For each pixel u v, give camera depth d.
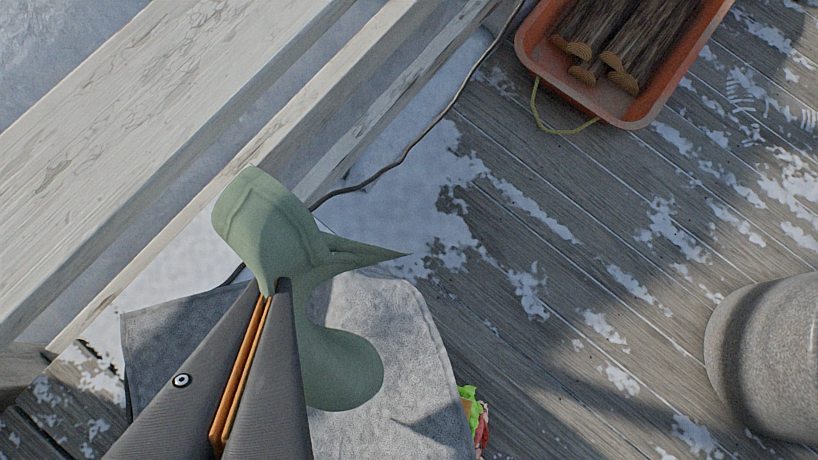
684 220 1.514
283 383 0.140
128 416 0.586
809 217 1.536
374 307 0.565
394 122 1.487
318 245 0.181
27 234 0.495
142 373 0.598
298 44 0.568
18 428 0.584
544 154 1.538
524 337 1.412
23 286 0.484
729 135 1.585
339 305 0.574
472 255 1.456
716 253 1.499
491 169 1.517
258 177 0.172
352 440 0.576
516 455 0.605
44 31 0.928
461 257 1.452
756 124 1.597
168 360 0.605
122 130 0.524
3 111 0.927
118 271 1.104
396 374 0.565
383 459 0.552
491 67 1.595
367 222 1.461
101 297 0.768
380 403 0.567
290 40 0.558
